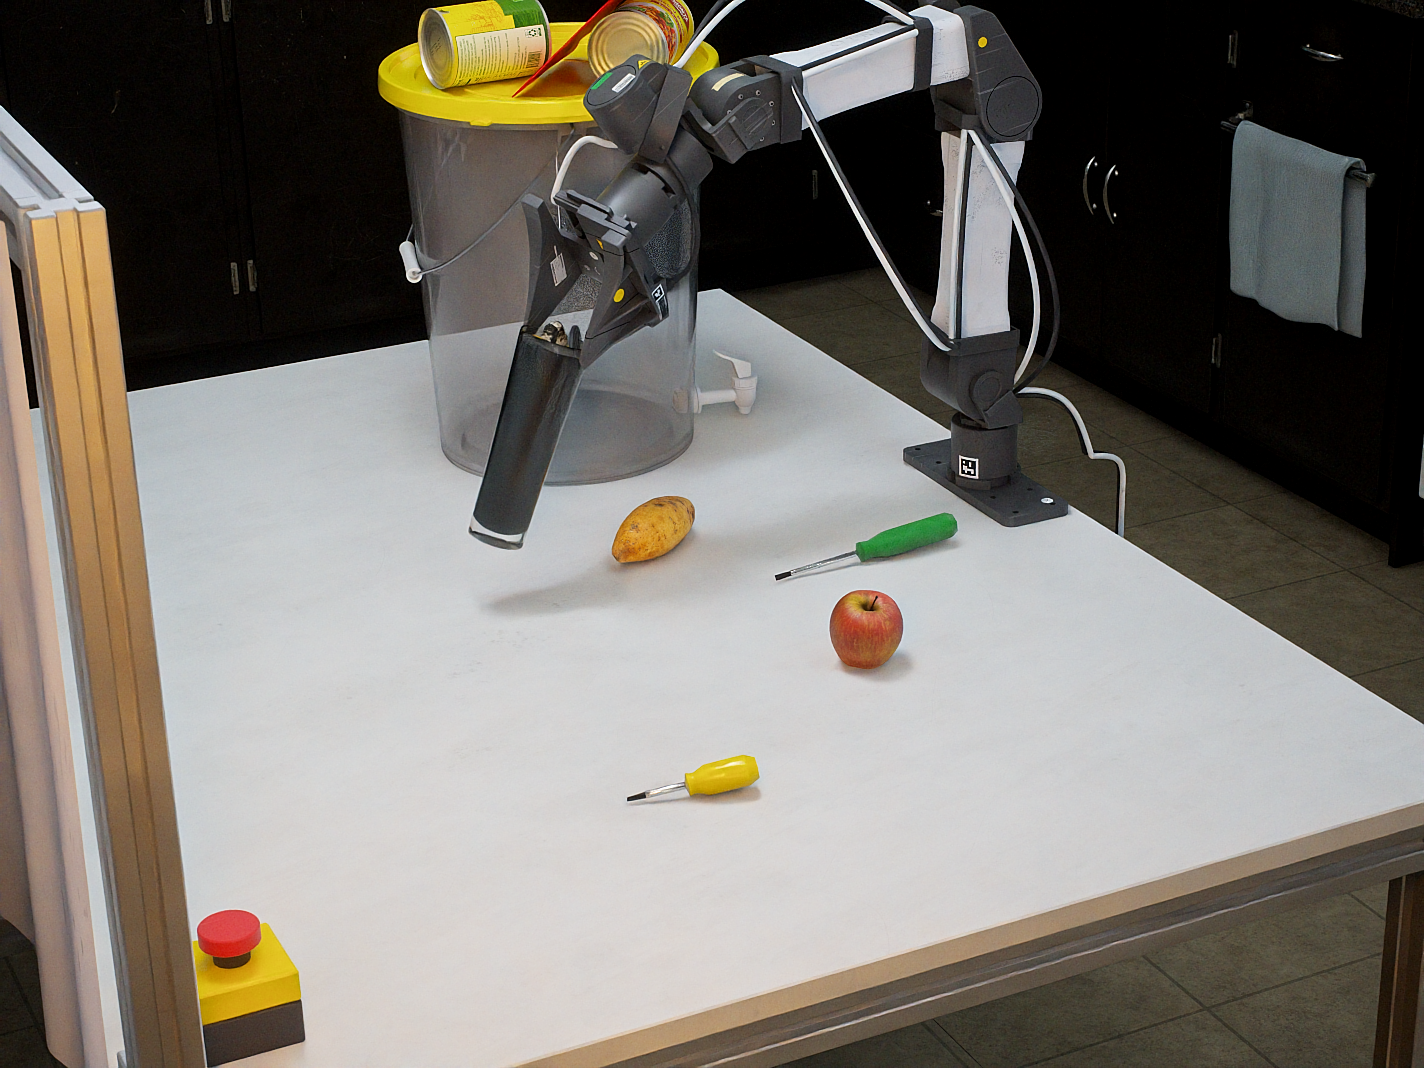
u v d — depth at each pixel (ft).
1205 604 7.584
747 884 6.249
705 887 6.241
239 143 16.226
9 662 5.310
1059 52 15.679
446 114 7.984
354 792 6.702
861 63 7.608
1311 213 13.441
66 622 7.664
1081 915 6.167
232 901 6.237
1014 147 7.899
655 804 6.608
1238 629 7.430
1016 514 8.121
